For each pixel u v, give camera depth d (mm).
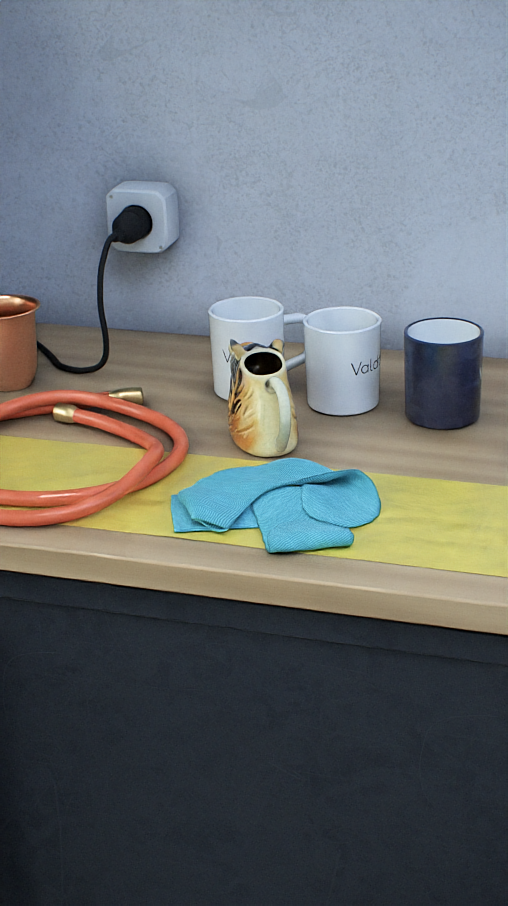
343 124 1640
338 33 1600
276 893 1415
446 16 1559
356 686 1288
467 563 1259
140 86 1693
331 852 1373
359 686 1287
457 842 1325
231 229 1732
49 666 1383
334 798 1346
